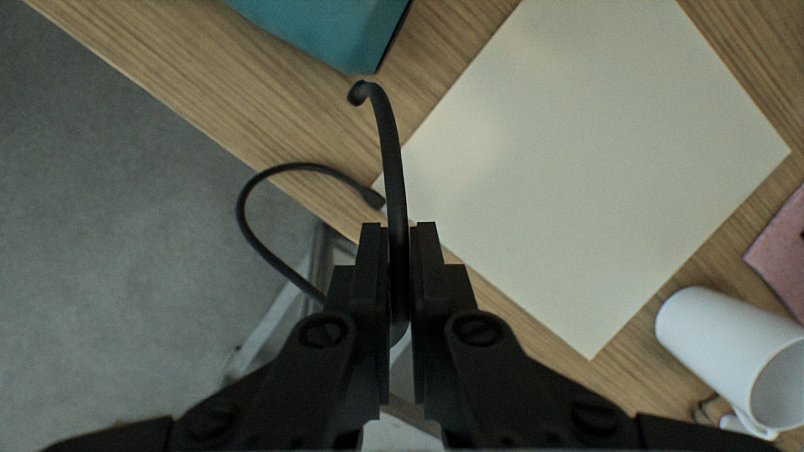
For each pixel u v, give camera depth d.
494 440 0.053
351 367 0.071
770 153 0.366
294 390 0.062
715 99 0.344
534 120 0.327
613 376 0.413
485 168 0.332
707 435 0.062
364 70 0.250
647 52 0.325
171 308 1.113
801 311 0.418
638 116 0.339
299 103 0.302
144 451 0.061
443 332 0.082
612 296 0.384
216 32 0.282
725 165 0.363
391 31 0.229
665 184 0.360
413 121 0.317
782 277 0.403
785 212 0.383
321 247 0.913
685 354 0.365
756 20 0.334
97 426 1.177
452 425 0.078
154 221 1.046
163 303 1.107
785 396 0.342
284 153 0.310
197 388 1.189
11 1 0.881
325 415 0.058
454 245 0.347
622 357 0.408
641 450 0.061
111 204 1.020
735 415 0.447
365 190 0.317
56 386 1.127
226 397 0.068
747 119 0.354
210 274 1.103
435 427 0.559
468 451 0.076
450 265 0.106
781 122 0.362
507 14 0.305
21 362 1.096
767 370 0.362
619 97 0.332
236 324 1.152
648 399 0.428
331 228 1.116
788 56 0.346
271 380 0.064
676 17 0.321
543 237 0.357
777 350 0.298
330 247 0.954
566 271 0.369
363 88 0.157
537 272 0.365
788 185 0.381
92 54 0.928
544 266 0.365
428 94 0.313
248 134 0.303
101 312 1.090
